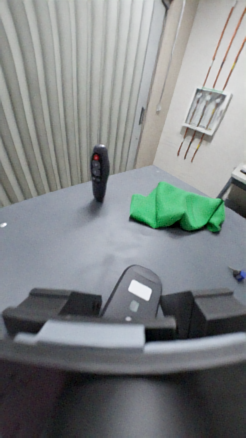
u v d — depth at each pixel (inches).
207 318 2.04
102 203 11.17
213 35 48.02
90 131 57.89
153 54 51.25
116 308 5.03
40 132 43.92
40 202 9.92
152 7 38.71
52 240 7.80
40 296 2.65
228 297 2.50
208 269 8.26
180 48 55.05
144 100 65.01
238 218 13.60
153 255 8.37
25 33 26.44
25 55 29.14
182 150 84.11
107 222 9.72
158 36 47.08
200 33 50.48
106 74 45.98
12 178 45.94
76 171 63.71
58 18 28.86
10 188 46.90
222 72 52.29
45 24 27.56
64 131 49.75
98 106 51.10
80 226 8.99
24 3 23.85
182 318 3.08
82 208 10.30
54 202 10.21
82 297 3.42
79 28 32.26
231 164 67.49
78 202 10.72
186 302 2.91
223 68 51.30
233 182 52.87
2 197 46.72
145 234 9.54
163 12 42.27
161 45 50.19
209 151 72.93
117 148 74.57
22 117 37.09
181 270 7.91
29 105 37.16
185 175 89.81
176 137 83.21
